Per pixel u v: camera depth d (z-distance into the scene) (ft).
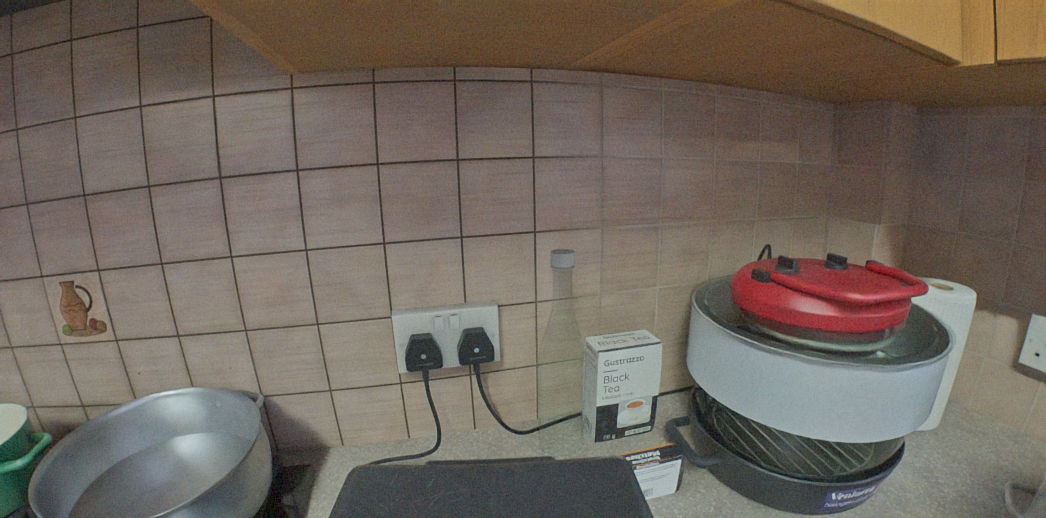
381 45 1.296
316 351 1.829
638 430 2.019
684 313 2.315
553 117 1.867
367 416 1.966
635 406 1.975
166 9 1.320
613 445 1.961
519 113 1.824
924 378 1.075
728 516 1.445
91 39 1.246
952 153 1.857
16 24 1.107
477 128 1.793
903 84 1.511
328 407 1.903
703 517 1.459
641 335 2.021
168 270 1.566
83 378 1.530
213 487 1.072
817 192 2.409
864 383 1.102
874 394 1.098
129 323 1.556
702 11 1.000
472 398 2.089
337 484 1.692
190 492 1.288
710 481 1.652
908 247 2.214
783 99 2.180
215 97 1.471
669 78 1.962
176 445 1.544
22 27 1.121
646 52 1.479
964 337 1.573
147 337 1.594
